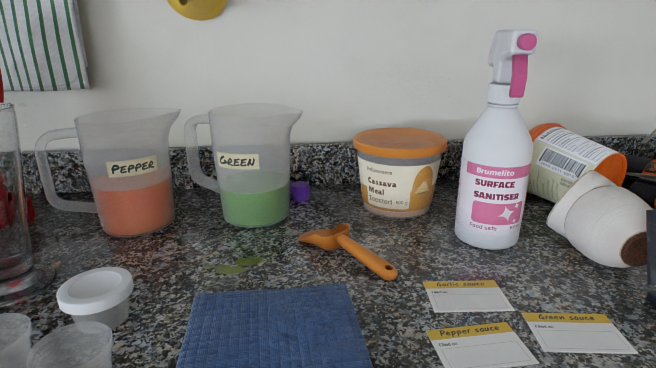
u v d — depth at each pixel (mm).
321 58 666
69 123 678
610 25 675
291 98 685
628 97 719
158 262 479
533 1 655
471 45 673
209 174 693
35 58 584
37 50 581
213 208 623
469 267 461
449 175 719
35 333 366
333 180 710
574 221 455
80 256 494
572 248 497
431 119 712
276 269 462
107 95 666
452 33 665
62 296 354
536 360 328
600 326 364
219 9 621
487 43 673
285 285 433
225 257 488
